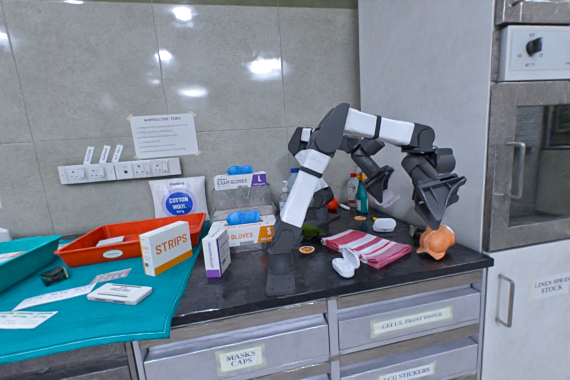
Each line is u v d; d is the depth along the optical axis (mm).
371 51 1083
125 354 529
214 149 1199
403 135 574
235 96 1182
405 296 609
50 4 1000
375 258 616
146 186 1165
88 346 444
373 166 833
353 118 558
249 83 1186
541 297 696
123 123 1109
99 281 653
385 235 829
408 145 583
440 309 635
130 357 501
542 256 675
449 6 679
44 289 632
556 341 735
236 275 632
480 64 609
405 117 904
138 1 1055
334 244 740
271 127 1235
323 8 1201
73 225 1130
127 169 1112
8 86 1012
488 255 642
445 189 520
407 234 823
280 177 1280
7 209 1072
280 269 594
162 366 518
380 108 1058
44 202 1095
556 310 716
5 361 423
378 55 1034
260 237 790
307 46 1212
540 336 719
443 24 704
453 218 736
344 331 590
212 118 1177
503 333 689
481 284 652
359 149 856
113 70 1073
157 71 1106
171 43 1100
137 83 1098
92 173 1088
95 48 1050
